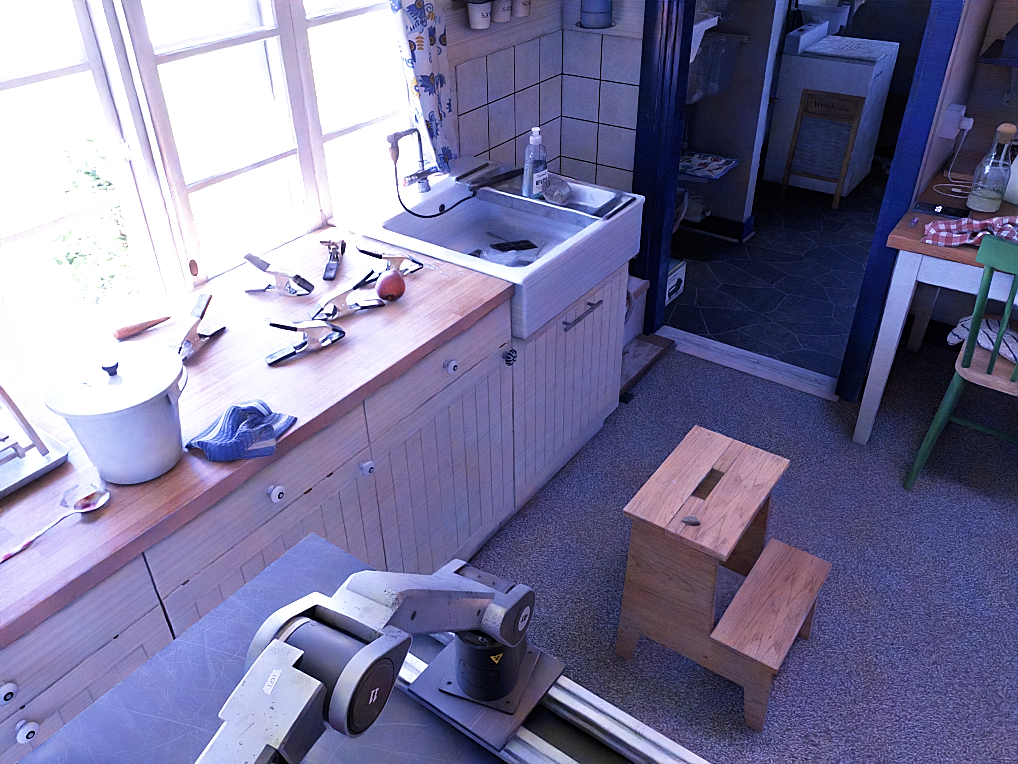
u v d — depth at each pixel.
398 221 2.267
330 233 2.205
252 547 1.519
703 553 1.736
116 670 1.347
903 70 5.205
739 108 3.760
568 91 3.044
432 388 1.835
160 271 1.981
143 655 1.384
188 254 1.929
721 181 3.975
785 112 4.405
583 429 2.585
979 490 2.554
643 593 1.909
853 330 2.822
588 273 2.198
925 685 1.990
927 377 3.065
